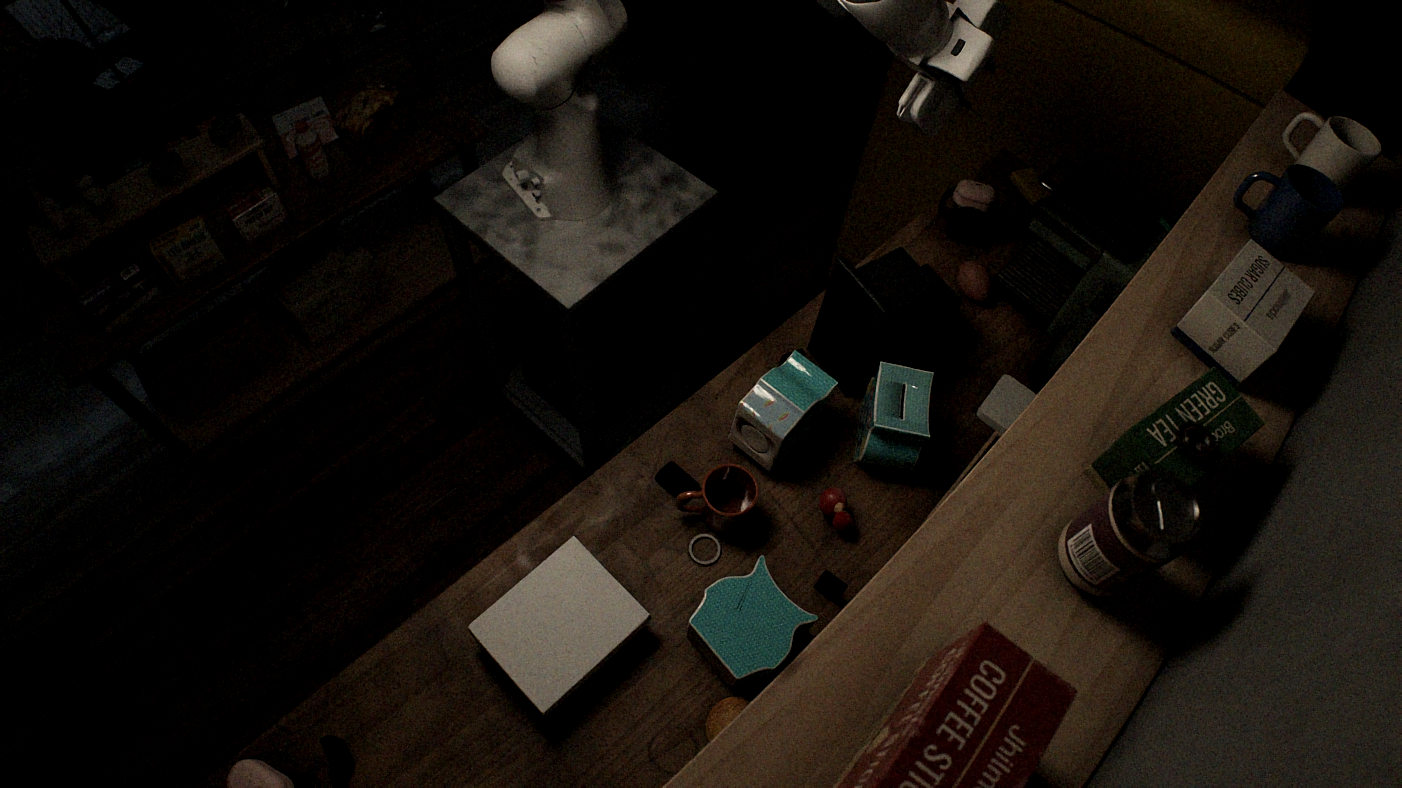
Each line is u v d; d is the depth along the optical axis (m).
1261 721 0.353
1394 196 0.881
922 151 1.918
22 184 2.480
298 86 2.859
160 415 1.879
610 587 0.944
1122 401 0.657
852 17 0.845
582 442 1.710
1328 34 3.440
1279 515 0.539
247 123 1.620
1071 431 0.635
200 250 1.521
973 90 1.708
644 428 1.923
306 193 1.721
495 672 0.935
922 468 1.145
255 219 1.596
